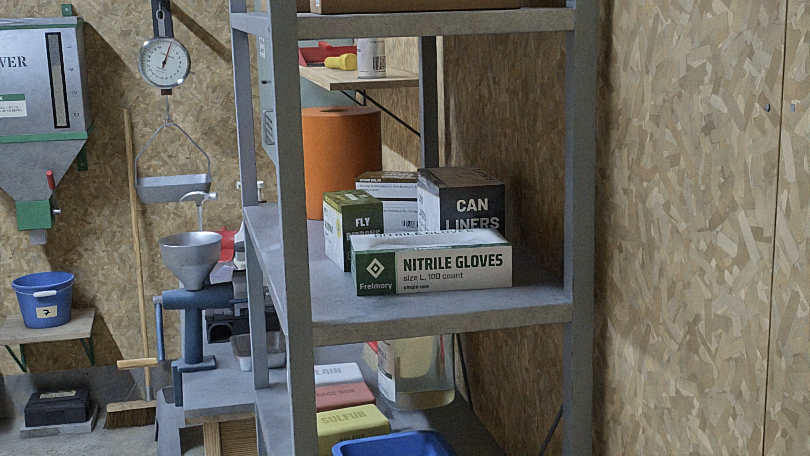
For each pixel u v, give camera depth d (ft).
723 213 3.701
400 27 4.309
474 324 4.671
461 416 6.928
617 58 4.486
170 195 13.319
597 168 4.794
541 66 5.423
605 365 4.877
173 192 13.308
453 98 7.203
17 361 14.598
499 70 6.130
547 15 4.440
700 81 3.792
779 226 3.355
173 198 13.348
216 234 8.625
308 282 4.451
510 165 6.061
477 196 5.426
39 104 13.310
